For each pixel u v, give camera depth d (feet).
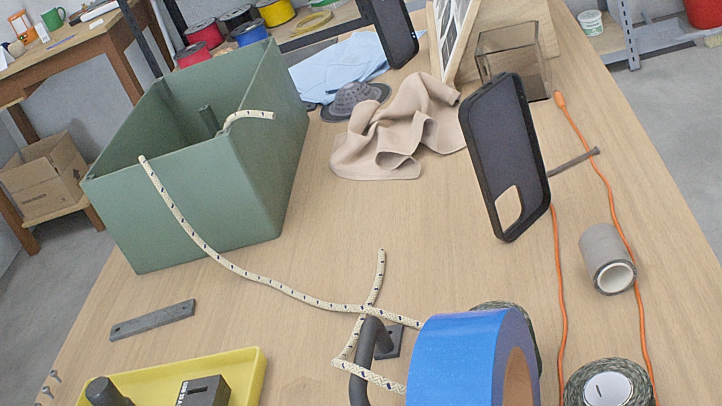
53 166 10.361
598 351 1.673
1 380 7.834
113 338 2.470
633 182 2.160
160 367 2.152
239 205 2.583
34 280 9.721
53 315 8.671
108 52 8.526
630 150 2.305
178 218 2.461
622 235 1.965
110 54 8.540
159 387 2.156
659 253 1.863
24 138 11.025
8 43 9.821
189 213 2.618
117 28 8.752
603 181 2.223
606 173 2.251
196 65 3.333
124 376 2.193
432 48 3.496
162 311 2.492
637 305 1.744
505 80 2.003
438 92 2.987
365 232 2.482
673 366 1.544
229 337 2.262
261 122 2.774
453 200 2.448
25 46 9.788
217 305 2.437
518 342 1.392
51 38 9.284
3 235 10.534
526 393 1.463
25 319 8.860
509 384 1.474
